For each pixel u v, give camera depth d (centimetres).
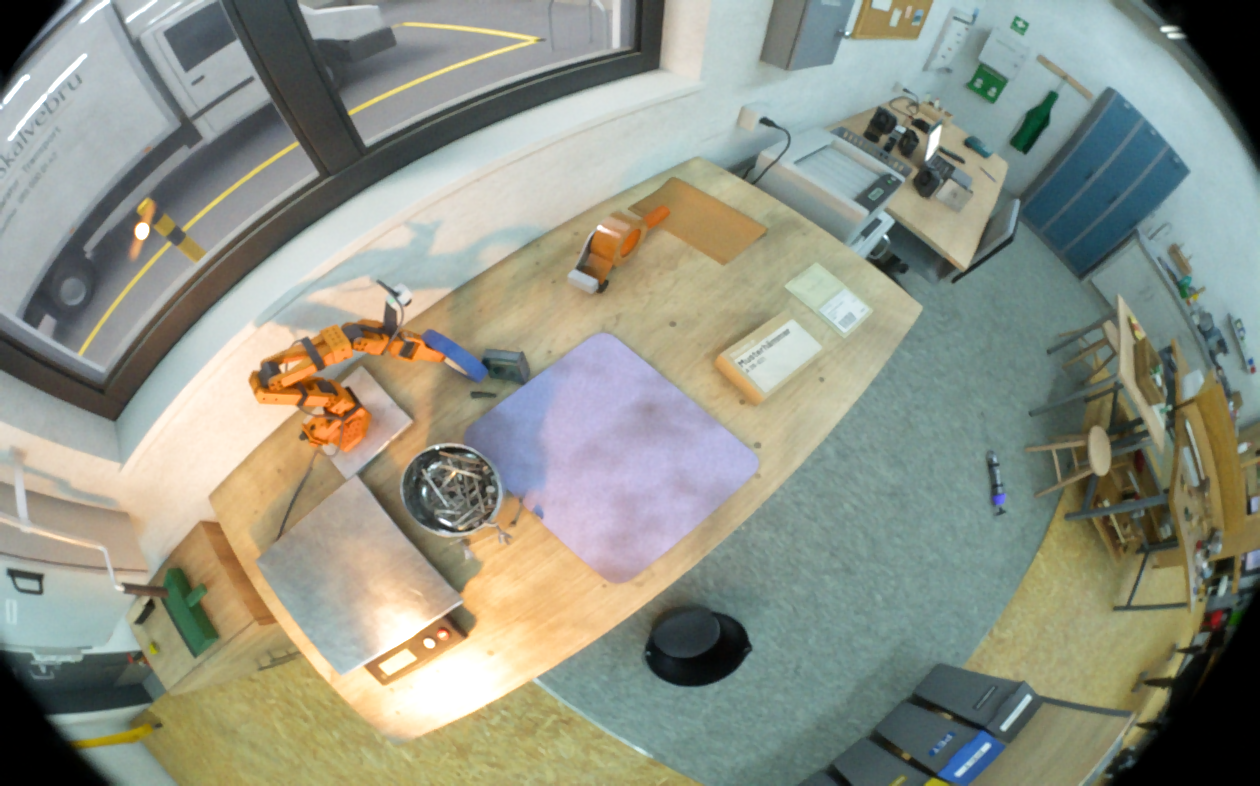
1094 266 184.8
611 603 56.4
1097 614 94.3
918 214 113.9
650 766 98.4
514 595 56.7
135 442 37.8
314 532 55.4
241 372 51.7
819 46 66.9
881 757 74.6
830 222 97.5
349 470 62.9
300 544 54.3
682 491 63.3
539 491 63.3
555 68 60.3
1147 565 95.1
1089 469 105.4
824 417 68.5
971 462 149.3
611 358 72.5
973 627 114.1
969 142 142.9
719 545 140.6
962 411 159.9
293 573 51.9
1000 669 98.4
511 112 63.1
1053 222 197.5
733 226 85.5
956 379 166.9
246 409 57.4
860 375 71.7
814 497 147.0
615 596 56.9
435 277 72.7
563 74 61.6
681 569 58.6
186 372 43.0
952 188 110.6
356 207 54.6
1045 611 108.1
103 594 23.7
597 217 86.8
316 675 108.9
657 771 96.9
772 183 102.0
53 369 22.7
